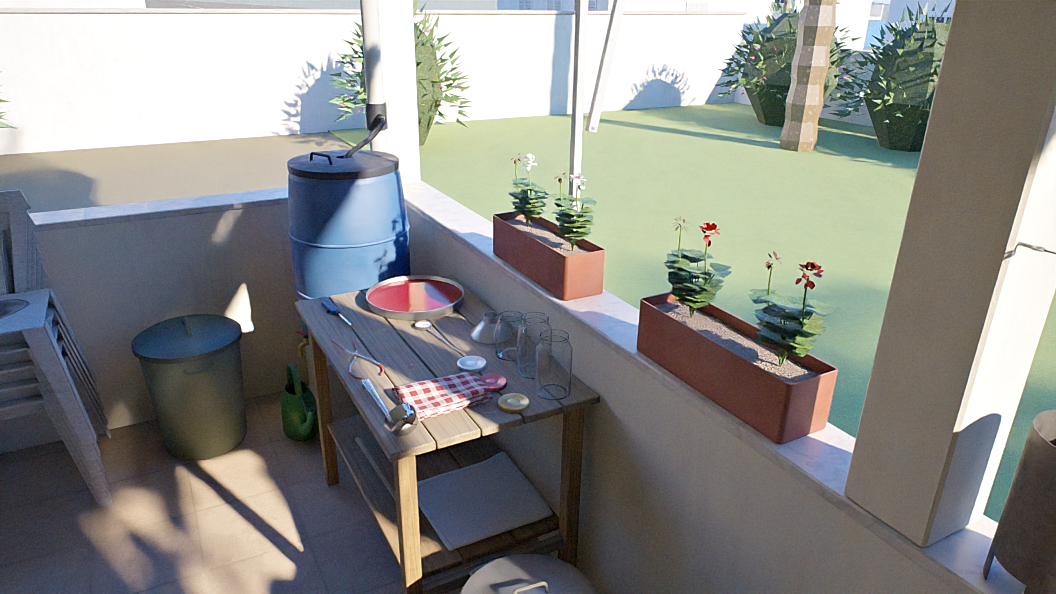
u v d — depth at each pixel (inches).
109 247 112.52
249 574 92.22
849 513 50.21
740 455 59.39
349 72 394.50
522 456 98.83
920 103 345.92
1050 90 34.94
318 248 106.98
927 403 43.64
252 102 376.39
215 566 93.42
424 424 71.47
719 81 520.05
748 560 60.83
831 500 51.44
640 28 472.98
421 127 353.71
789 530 55.91
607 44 81.49
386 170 107.10
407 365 82.60
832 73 417.18
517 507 87.13
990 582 43.32
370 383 76.71
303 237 107.57
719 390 61.18
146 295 117.59
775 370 58.54
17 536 98.04
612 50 82.00
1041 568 39.59
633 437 73.25
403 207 112.87
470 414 73.18
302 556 95.30
